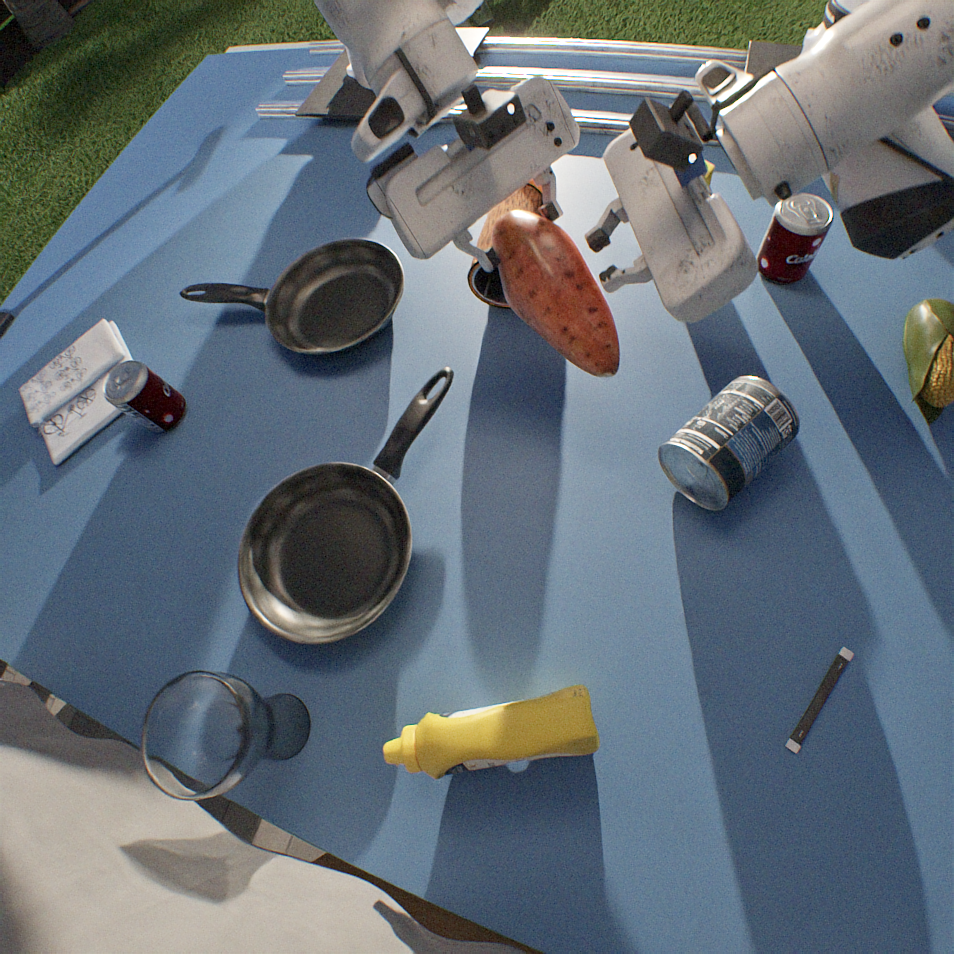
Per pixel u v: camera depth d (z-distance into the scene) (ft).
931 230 1.237
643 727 1.564
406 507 1.982
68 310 2.808
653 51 2.778
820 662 1.545
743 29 7.066
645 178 1.442
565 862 1.454
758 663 1.577
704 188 1.312
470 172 1.509
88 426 2.374
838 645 1.554
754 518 1.752
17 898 0.904
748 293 2.105
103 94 9.658
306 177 2.884
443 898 1.465
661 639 1.655
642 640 1.664
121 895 1.079
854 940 1.245
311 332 2.389
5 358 2.755
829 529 1.694
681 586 1.708
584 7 7.915
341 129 3.018
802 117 1.100
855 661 1.527
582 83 2.752
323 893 1.363
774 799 1.425
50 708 4.773
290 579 1.930
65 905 0.961
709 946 1.308
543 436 2.004
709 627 1.644
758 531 1.733
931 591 1.561
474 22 8.080
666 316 2.125
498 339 2.215
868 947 1.231
